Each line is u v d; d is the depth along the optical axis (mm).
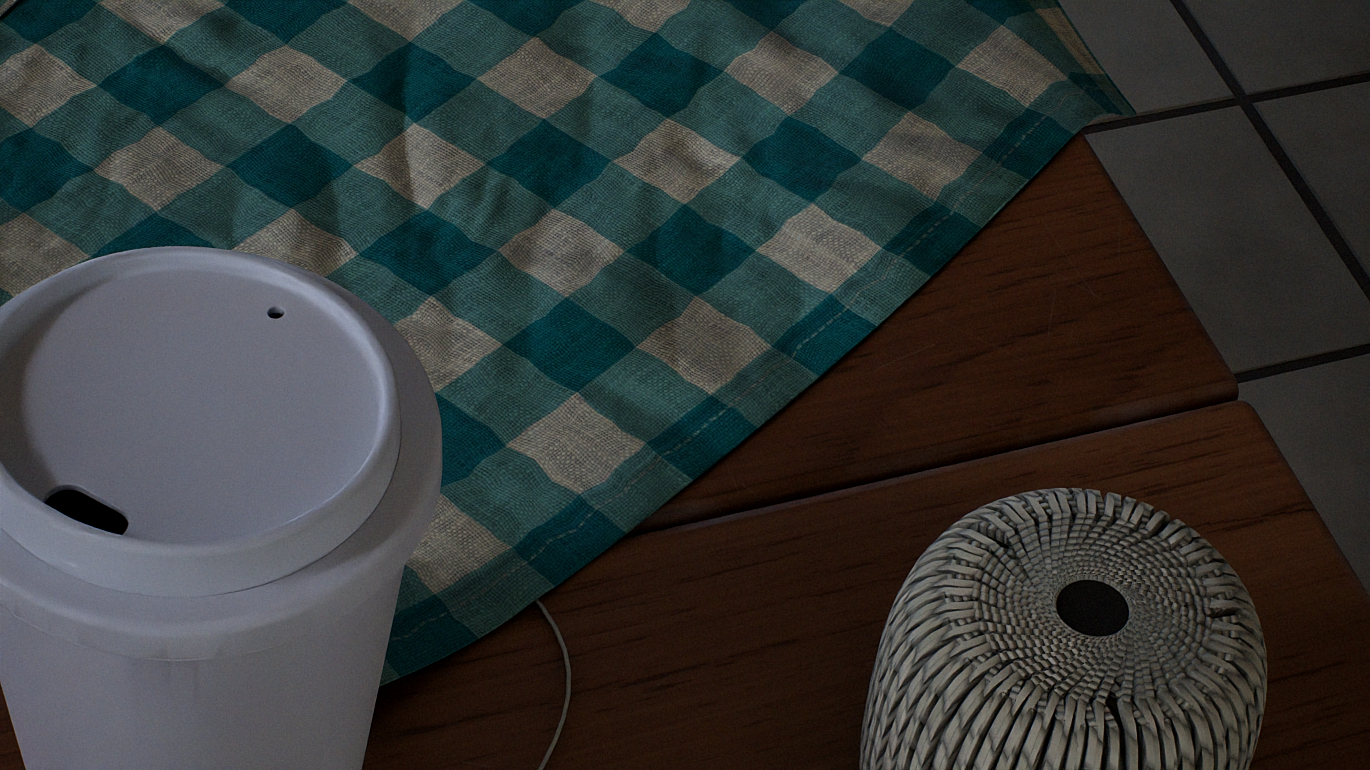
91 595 563
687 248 786
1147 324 783
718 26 838
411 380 602
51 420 582
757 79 827
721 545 727
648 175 801
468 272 775
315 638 581
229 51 819
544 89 819
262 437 584
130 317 601
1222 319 1847
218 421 586
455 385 751
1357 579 736
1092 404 764
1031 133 822
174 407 587
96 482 574
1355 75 1999
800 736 694
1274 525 744
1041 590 632
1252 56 2000
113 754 600
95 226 775
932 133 819
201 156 794
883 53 838
